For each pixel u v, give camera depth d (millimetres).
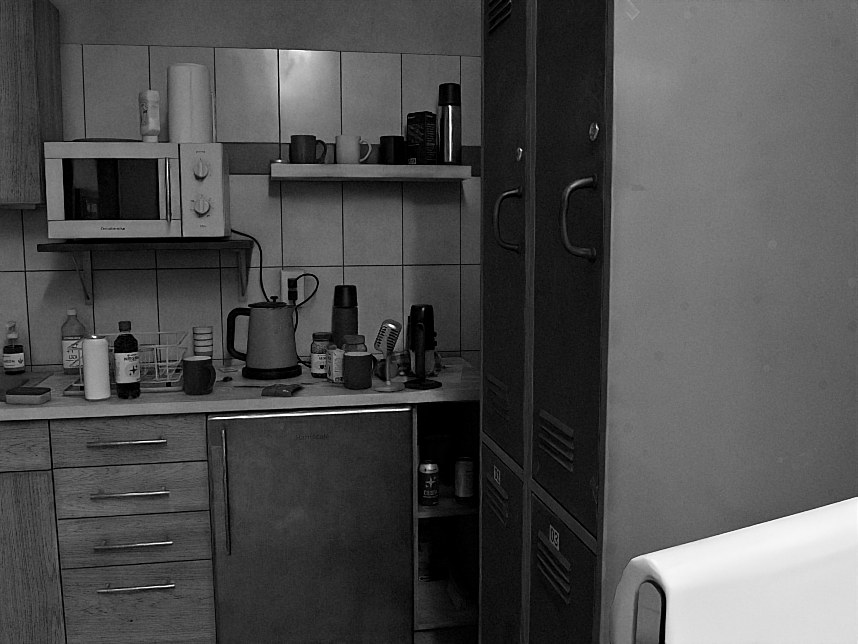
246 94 2515
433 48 2619
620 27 903
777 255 976
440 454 2608
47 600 2075
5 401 2045
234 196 2544
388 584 2218
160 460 2093
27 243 2435
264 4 2497
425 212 2674
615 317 942
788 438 1010
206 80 2187
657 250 943
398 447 2178
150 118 2144
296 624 2178
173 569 2133
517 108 1263
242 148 2532
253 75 2512
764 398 996
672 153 933
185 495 2117
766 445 1004
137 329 2531
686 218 946
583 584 1039
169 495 2108
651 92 919
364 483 2170
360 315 2670
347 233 2630
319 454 2136
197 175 2110
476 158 2687
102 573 2096
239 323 2593
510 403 1346
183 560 2144
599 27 940
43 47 2205
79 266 2474
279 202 2574
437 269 2704
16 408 1968
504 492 1392
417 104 2626
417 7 2593
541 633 1213
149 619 2135
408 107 2622
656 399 965
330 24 2544
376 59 2583
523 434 1281
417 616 2311
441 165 2473
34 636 2078
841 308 1004
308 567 2166
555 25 1085
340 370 2276
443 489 2399
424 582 2595
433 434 2747
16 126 2134
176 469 2104
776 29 942
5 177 2144
